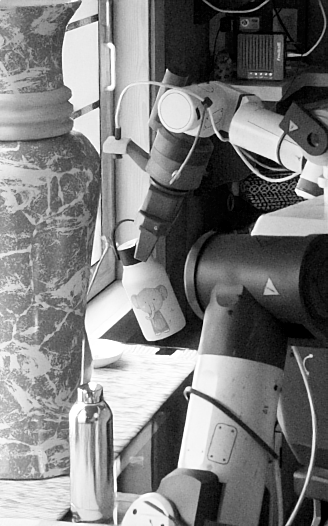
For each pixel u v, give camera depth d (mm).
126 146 2374
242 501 1543
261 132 2255
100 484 2428
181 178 2349
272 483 1572
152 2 3707
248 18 4076
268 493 1588
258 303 1574
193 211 4200
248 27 4082
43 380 2581
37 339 2555
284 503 3906
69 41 3514
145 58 3732
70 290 2558
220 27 4133
